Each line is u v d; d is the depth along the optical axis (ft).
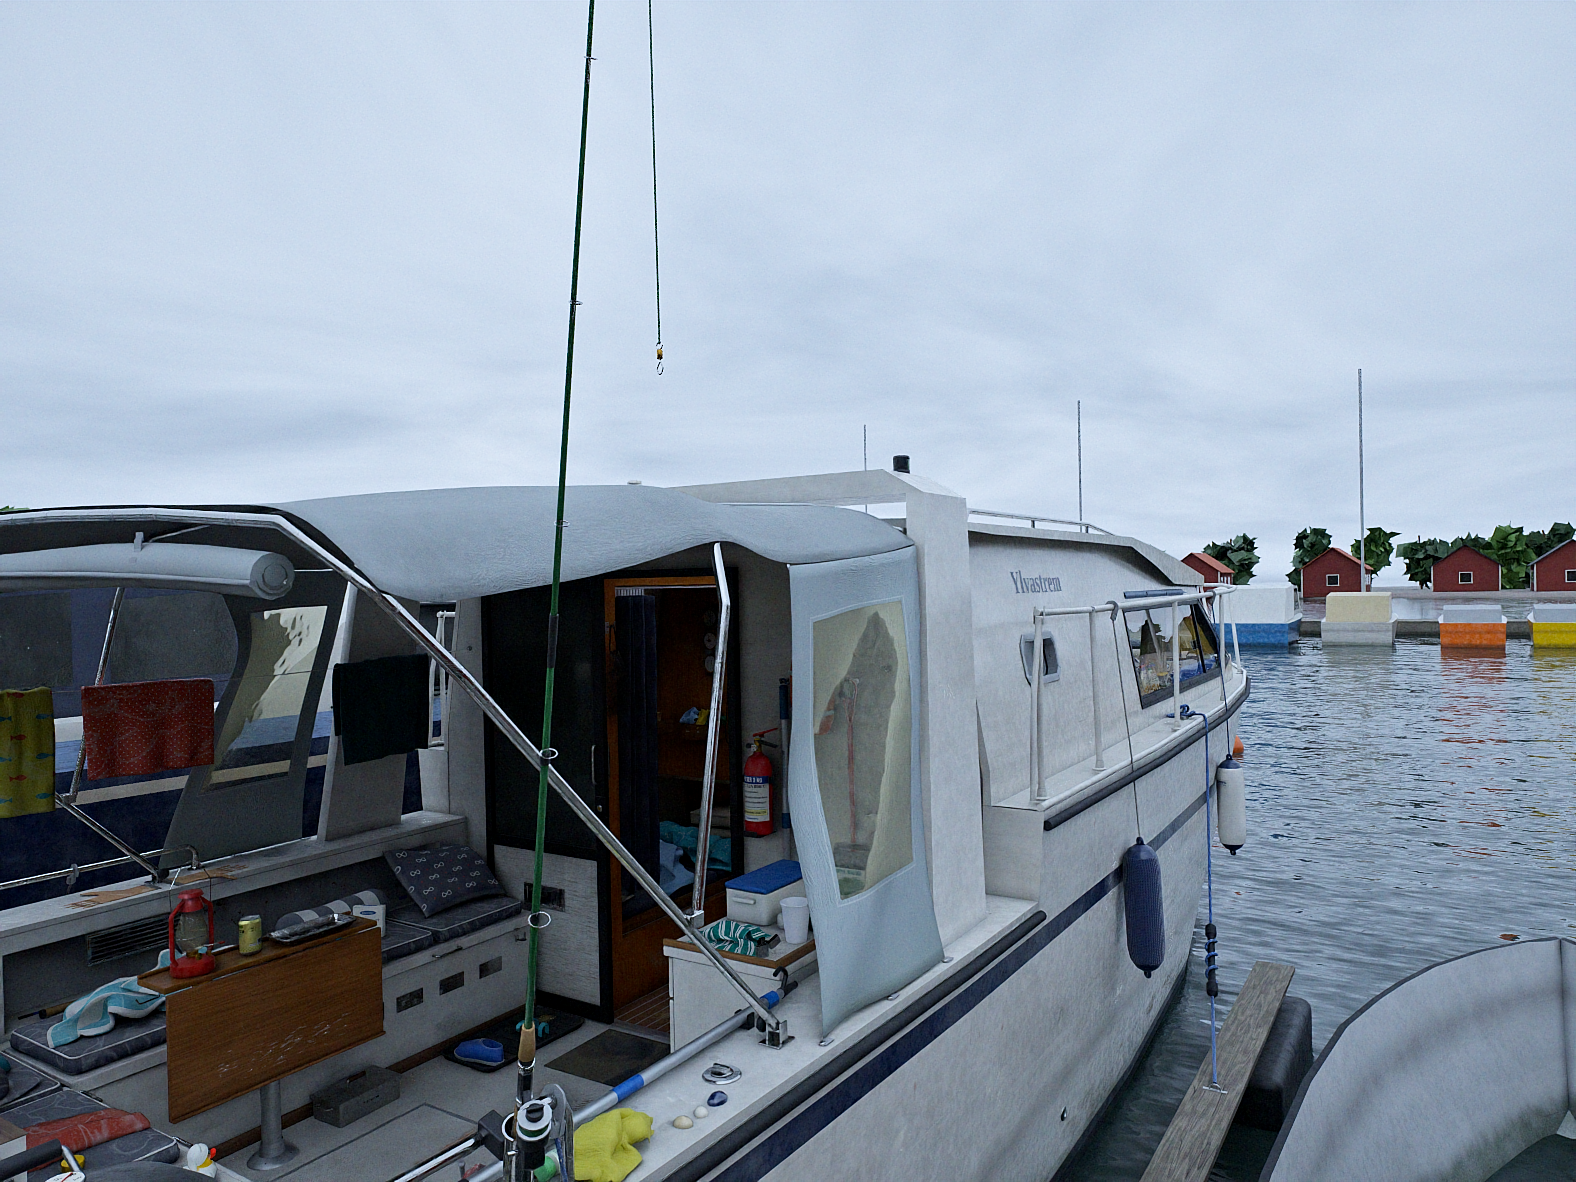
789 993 8.929
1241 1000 15.734
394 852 14.971
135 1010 10.865
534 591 15.210
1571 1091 14.320
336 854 14.355
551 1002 15.183
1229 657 23.764
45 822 13.897
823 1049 7.839
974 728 10.954
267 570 5.573
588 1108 6.769
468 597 5.943
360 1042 11.878
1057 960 12.019
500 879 15.750
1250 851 28.799
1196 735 17.031
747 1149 7.033
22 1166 4.412
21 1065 10.068
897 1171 8.886
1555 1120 14.126
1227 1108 12.546
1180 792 16.717
